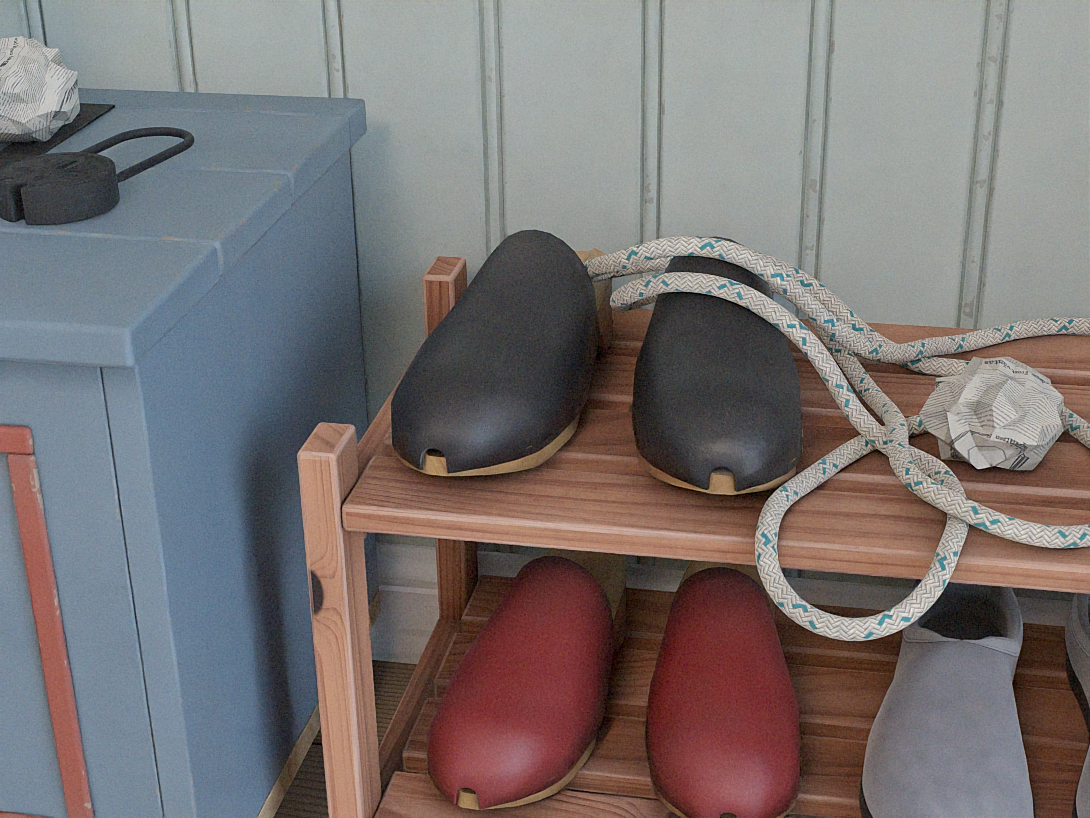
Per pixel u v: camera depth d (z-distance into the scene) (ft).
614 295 3.283
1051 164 3.627
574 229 3.901
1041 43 3.525
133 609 2.941
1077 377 3.491
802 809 3.442
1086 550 2.855
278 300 3.354
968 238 3.740
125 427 2.781
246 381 3.212
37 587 2.932
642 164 3.812
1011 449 3.034
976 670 3.394
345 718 3.234
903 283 3.801
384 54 3.805
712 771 3.245
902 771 3.242
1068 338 3.641
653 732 3.395
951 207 3.706
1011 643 3.505
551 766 3.359
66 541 2.903
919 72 3.597
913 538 2.900
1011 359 3.091
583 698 3.458
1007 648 3.488
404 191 3.936
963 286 3.789
